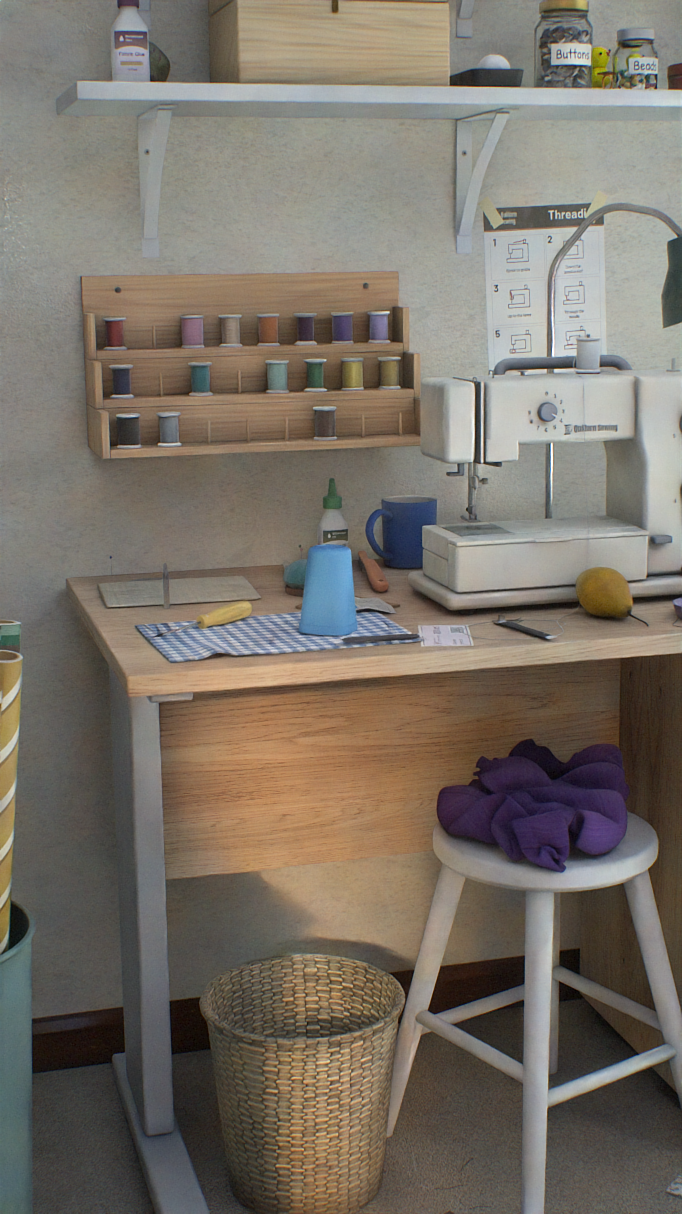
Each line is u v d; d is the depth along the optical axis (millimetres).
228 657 1867
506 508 2537
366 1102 2080
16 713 1804
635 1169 2212
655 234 2515
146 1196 2164
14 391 2309
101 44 2251
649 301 2533
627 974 2489
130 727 2115
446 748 2390
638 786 2407
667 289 2284
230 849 2332
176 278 2328
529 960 2070
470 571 2050
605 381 2088
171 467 2388
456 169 2412
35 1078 2482
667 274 2295
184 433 2272
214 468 2405
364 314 2409
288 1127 2055
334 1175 2082
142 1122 2246
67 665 2403
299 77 2116
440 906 2214
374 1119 2102
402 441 2304
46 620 2382
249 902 2549
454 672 2370
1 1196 1919
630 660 2405
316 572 1952
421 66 2155
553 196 2461
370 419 2338
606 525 2146
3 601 2361
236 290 2354
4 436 2317
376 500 2479
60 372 2321
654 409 2099
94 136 2272
